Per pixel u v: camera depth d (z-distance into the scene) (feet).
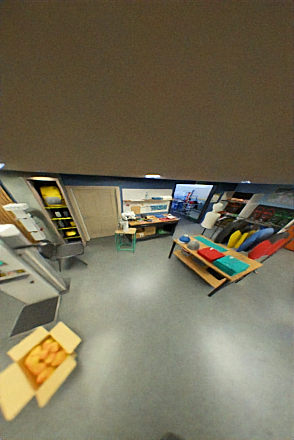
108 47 0.197
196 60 0.212
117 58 0.214
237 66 0.220
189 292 5.771
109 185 7.873
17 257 3.492
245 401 2.926
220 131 0.493
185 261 6.889
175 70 0.233
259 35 0.173
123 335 4.070
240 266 4.500
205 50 0.195
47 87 0.291
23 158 1.504
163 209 10.684
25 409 2.708
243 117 0.384
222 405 2.860
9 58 0.223
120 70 0.238
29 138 0.693
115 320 4.493
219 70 0.229
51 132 0.585
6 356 3.486
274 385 3.179
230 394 3.014
